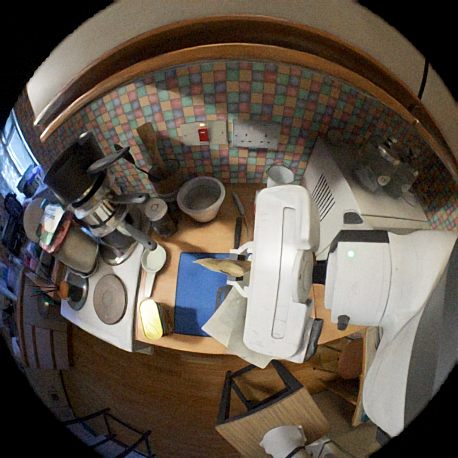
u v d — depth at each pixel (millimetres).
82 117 264
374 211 260
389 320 68
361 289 85
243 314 374
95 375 727
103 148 411
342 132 388
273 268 166
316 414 281
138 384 811
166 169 517
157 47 62
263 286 169
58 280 422
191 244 509
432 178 312
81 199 282
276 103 345
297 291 134
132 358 941
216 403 801
